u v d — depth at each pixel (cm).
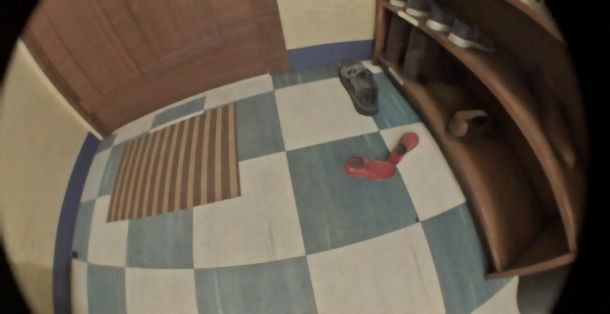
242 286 40.9
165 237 49.4
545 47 15.2
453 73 53.1
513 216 29.8
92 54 45.7
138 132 77.6
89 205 60.2
